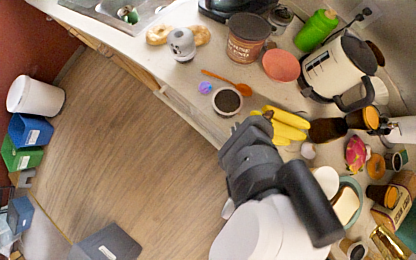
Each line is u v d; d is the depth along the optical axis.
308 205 0.149
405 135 0.346
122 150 1.303
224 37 0.375
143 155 1.326
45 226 1.462
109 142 1.276
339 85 0.321
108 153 1.302
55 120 1.154
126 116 1.224
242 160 0.221
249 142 0.248
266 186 0.192
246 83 0.425
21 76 0.493
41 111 0.901
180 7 0.322
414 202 0.465
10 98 0.516
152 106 1.215
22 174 1.095
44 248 1.541
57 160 1.275
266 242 0.141
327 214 0.136
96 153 1.294
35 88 0.670
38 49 0.494
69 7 0.221
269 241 0.142
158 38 0.344
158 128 1.271
